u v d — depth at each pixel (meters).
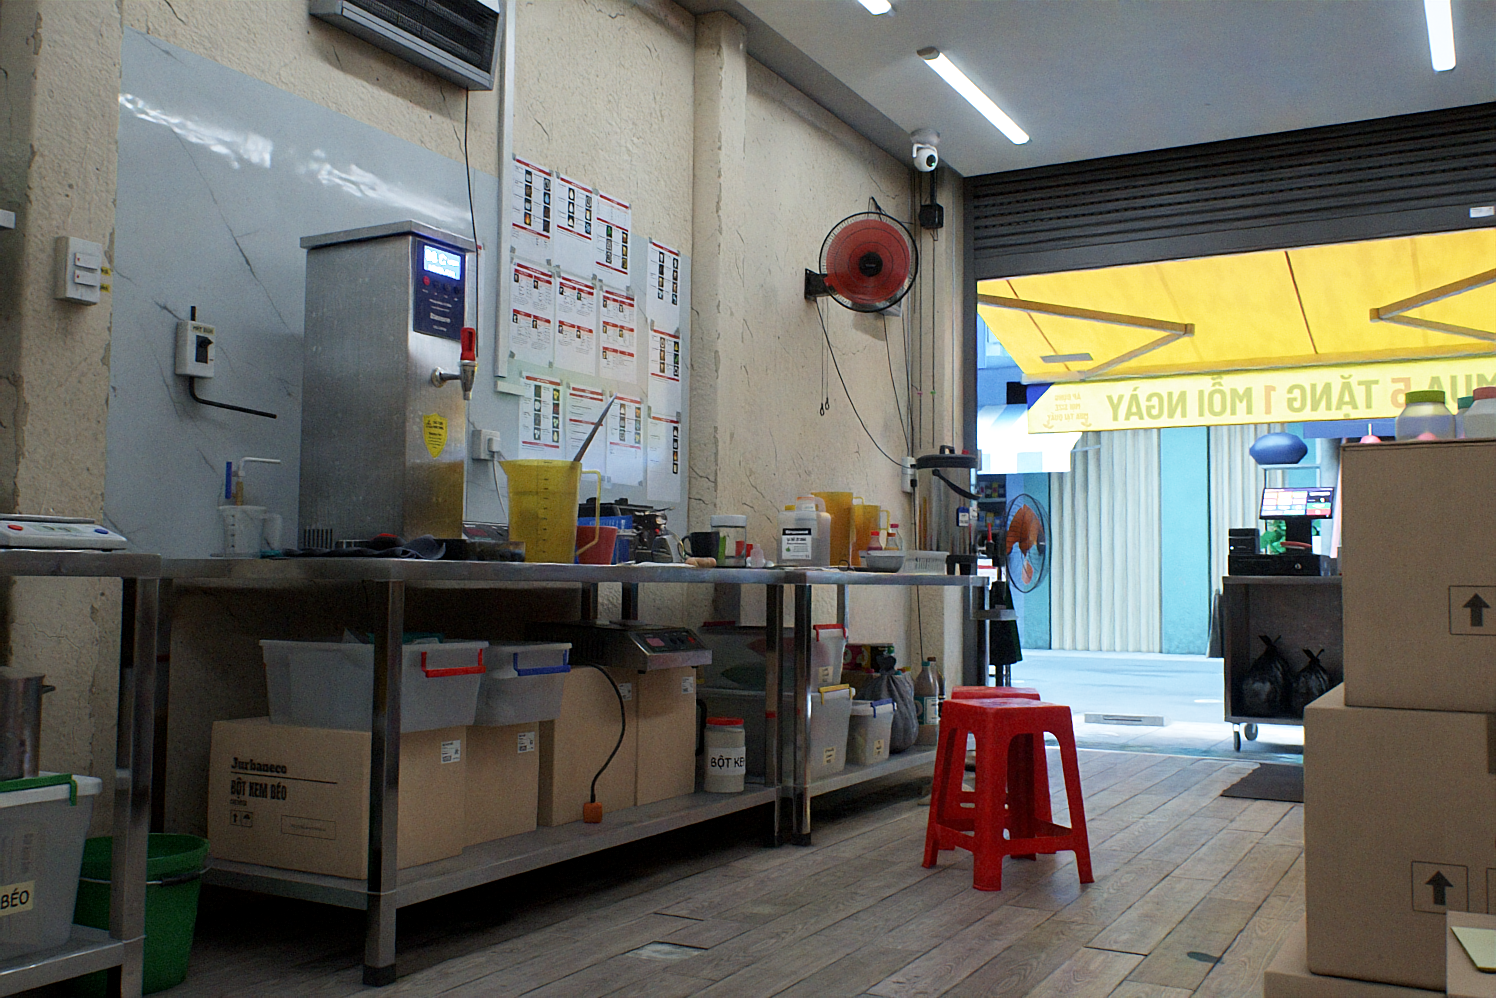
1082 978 2.637
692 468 4.917
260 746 2.817
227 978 2.582
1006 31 4.950
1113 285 7.317
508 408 4.032
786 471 5.601
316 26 3.409
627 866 3.636
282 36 3.313
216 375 3.116
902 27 4.924
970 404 6.926
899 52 5.155
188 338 3.003
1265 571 6.327
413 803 2.794
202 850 2.560
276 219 3.279
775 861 3.721
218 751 2.874
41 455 2.615
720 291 4.917
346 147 3.484
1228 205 6.388
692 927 2.999
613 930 2.966
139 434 2.936
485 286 3.952
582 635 3.505
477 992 2.509
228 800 2.849
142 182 2.956
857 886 3.422
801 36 5.014
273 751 2.798
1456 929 1.296
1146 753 6.208
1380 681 1.578
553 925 3.003
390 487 3.031
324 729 2.758
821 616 5.859
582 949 2.810
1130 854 3.868
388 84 3.627
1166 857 3.829
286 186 3.308
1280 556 6.299
